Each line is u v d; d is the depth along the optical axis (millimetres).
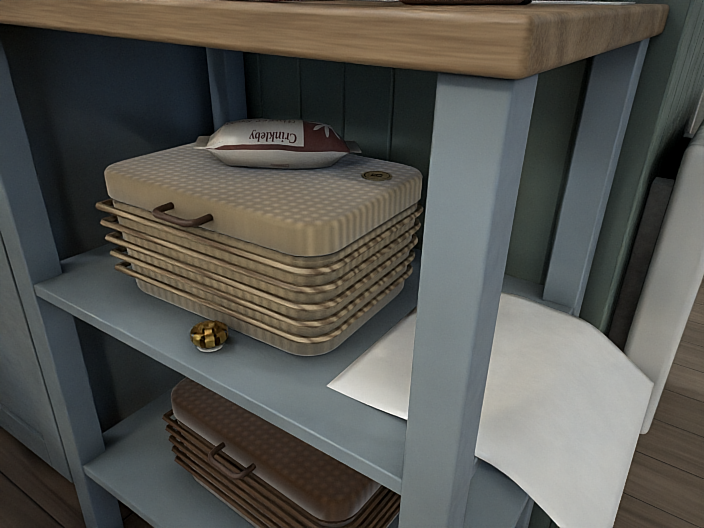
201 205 583
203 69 985
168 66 925
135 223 667
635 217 733
